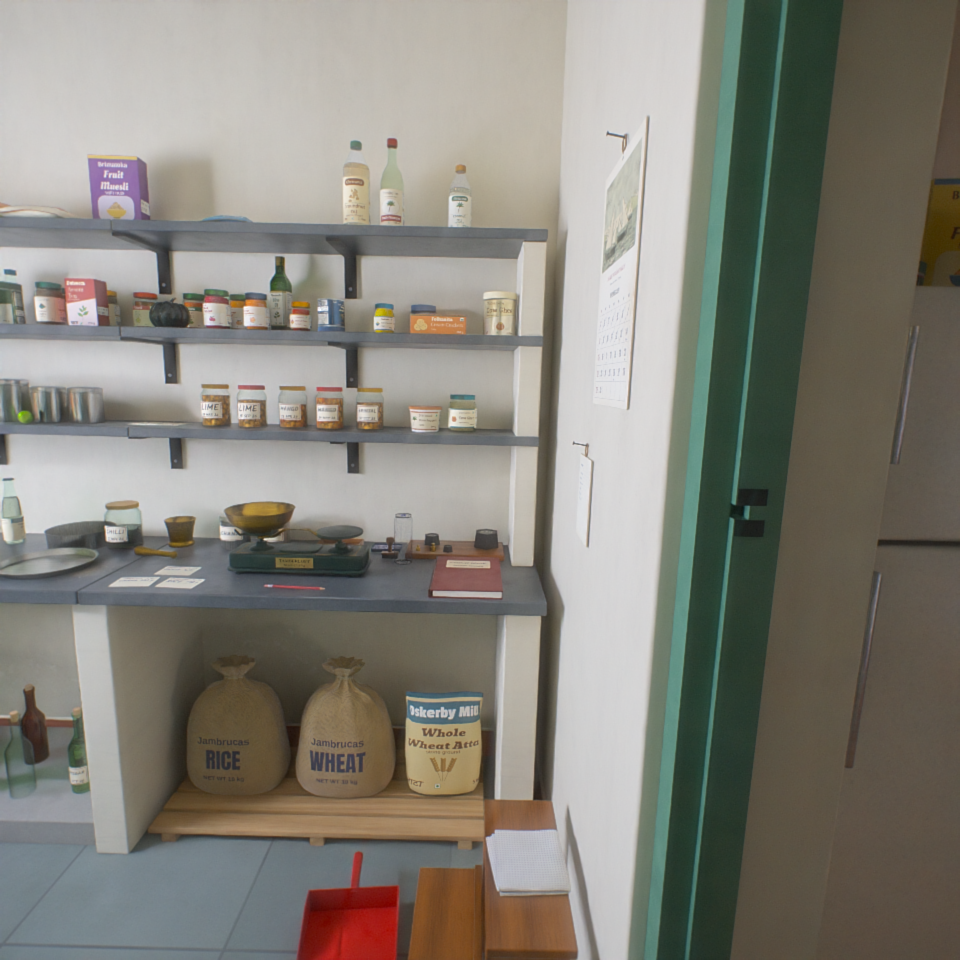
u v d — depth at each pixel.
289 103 1.817
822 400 0.731
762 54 0.619
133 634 1.699
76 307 1.738
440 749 1.868
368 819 1.800
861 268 0.704
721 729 0.743
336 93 1.811
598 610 1.119
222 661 1.908
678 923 0.808
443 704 1.886
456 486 2.025
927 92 0.670
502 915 1.097
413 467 2.014
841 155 0.682
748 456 0.682
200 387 1.972
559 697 1.591
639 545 0.850
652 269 0.818
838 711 0.805
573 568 1.415
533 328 1.688
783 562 0.769
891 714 0.996
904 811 1.028
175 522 1.902
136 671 1.718
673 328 0.723
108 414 1.990
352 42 1.786
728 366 0.676
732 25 0.639
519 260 1.782
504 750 1.637
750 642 0.723
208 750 1.854
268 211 1.872
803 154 0.625
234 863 1.682
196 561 1.789
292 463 2.015
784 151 0.625
